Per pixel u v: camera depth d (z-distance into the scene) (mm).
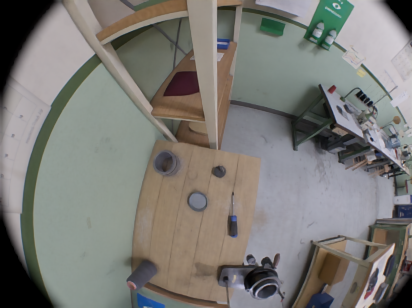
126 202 391
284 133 1423
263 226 1059
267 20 459
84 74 124
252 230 1047
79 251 117
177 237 426
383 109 505
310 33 419
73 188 153
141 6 91
